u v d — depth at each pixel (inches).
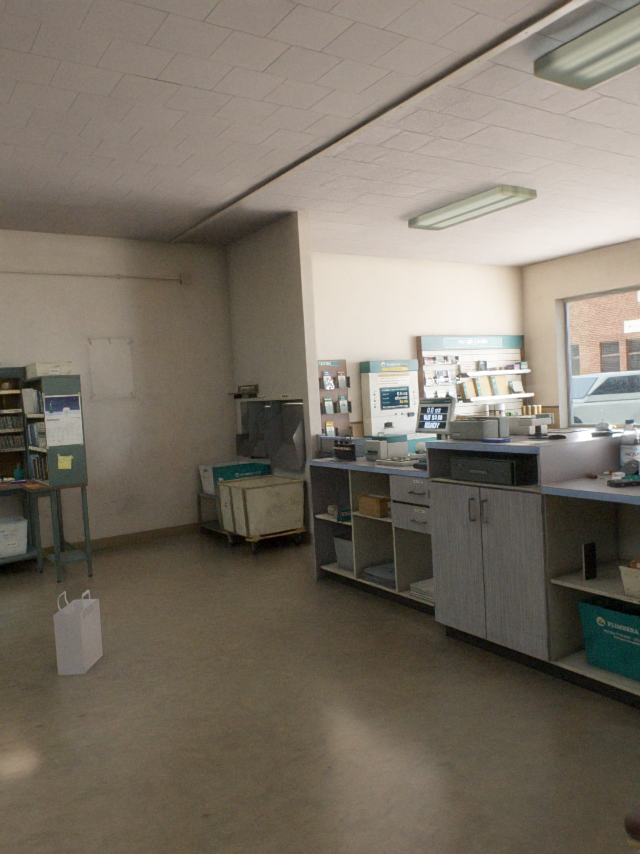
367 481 188.68
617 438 134.64
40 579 222.21
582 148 194.19
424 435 324.24
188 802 94.55
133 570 226.81
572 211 267.25
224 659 145.21
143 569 227.37
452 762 100.66
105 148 172.94
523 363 383.82
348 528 208.63
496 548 132.89
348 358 327.07
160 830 88.78
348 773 99.35
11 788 100.71
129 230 256.42
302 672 136.09
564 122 173.55
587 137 185.52
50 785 100.87
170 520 279.64
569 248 343.57
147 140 169.24
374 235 288.69
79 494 260.03
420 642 148.33
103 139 167.04
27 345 249.67
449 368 361.42
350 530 209.04
